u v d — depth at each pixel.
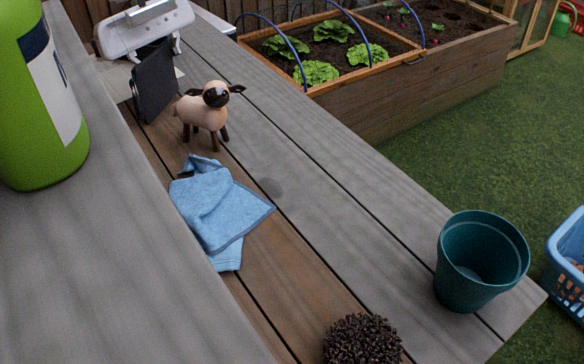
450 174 1.876
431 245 0.566
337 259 0.553
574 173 1.874
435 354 0.452
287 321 0.489
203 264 0.166
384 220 0.600
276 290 0.520
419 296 0.509
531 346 1.264
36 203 0.191
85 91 0.265
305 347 0.464
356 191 0.643
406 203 0.624
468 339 0.463
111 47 0.685
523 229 1.631
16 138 0.170
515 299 0.499
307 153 0.710
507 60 2.709
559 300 1.343
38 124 0.174
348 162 0.692
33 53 0.158
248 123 0.773
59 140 0.187
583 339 1.264
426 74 1.899
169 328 0.146
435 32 2.075
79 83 0.274
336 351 0.431
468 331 0.471
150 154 0.713
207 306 0.152
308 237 0.580
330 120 0.777
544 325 1.316
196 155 0.693
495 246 0.489
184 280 0.160
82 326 0.145
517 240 0.458
